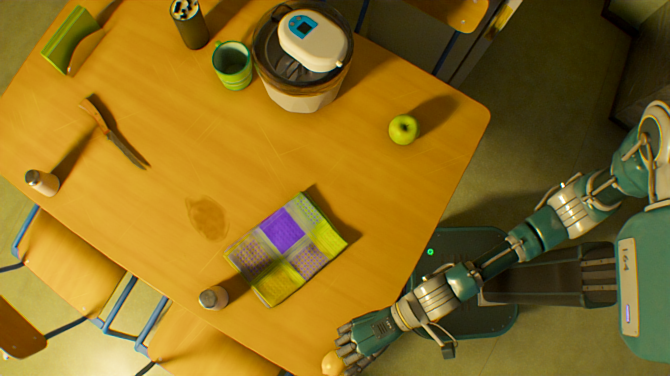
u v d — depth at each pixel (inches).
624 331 23.47
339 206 44.66
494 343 72.47
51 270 52.92
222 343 52.88
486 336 63.33
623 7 79.95
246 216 43.96
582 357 72.76
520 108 80.16
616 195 27.54
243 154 45.01
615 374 72.46
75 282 52.90
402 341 71.76
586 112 81.02
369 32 78.27
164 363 51.96
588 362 72.64
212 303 38.17
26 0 78.86
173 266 42.67
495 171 77.70
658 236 20.66
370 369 70.68
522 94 80.70
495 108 79.82
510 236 34.76
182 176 44.27
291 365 41.72
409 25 69.06
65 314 68.98
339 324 42.67
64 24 41.82
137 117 45.06
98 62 45.91
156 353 52.11
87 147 44.19
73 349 68.03
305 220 43.69
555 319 73.72
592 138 80.13
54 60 42.12
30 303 68.77
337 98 46.61
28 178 38.96
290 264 42.92
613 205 29.30
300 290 43.02
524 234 33.84
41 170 43.44
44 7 78.71
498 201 76.78
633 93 71.84
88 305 52.52
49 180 41.23
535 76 81.58
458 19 51.14
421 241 44.52
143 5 47.41
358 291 43.32
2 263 69.55
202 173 44.44
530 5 84.51
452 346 34.09
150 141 44.70
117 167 44.02
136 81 45.75
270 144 45.35
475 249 65.41
